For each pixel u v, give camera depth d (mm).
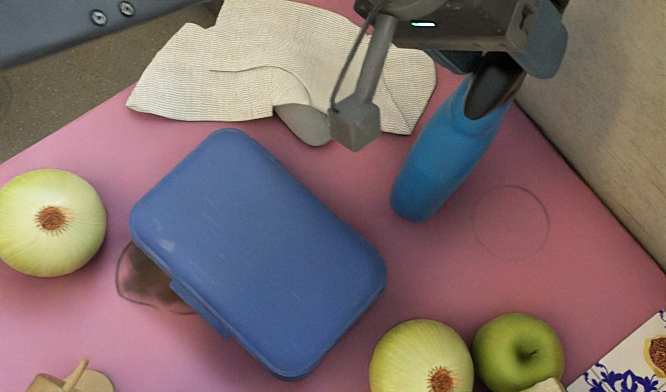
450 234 741
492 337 661
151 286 705
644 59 594
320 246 652
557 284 736
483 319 721
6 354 682
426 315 718
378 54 443
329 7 796
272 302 636
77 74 1539
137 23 327
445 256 735
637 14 571
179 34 765
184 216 650
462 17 431
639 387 714
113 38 1566
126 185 730
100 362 685
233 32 770
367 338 708
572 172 768
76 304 697
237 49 764
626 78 624
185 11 1594
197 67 759
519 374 646
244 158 668
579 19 628
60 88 1529
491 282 731
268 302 636
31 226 637
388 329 712
